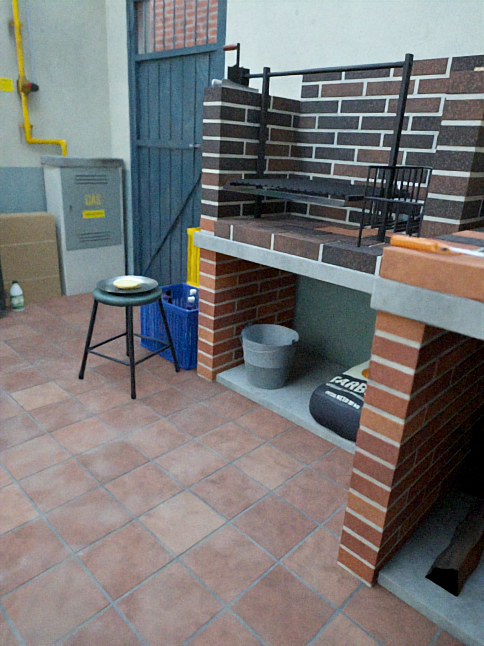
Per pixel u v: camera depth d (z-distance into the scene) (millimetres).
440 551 1361
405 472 1208
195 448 1824
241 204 2136
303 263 1734
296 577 1301
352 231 1977
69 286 3476
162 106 3159
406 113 1884
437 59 1758
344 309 2450
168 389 2250
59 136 3327
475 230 1343
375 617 1199
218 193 2014
